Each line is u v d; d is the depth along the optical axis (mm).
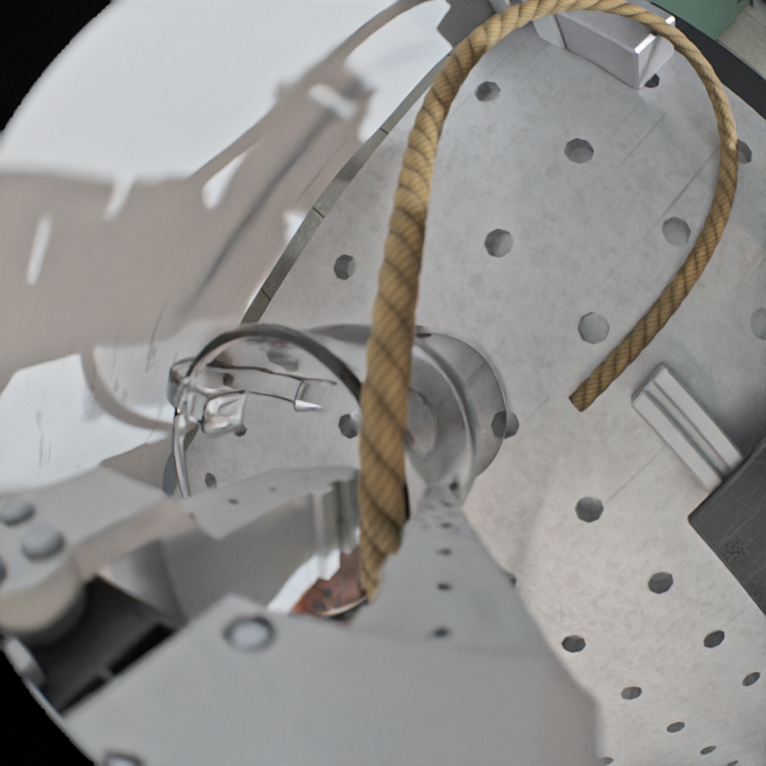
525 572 205
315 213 1259
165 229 154
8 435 128
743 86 133
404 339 86
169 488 715
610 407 182
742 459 145
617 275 174
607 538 189
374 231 210
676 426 154
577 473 191
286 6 104
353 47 145
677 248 162
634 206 166
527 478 199
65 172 90
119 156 107
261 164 170
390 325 86
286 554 74
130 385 198
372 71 165
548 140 174
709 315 161
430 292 204
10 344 112
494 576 56
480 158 187
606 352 180
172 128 118
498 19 112
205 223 171
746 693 163
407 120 196
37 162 74
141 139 110
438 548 64
